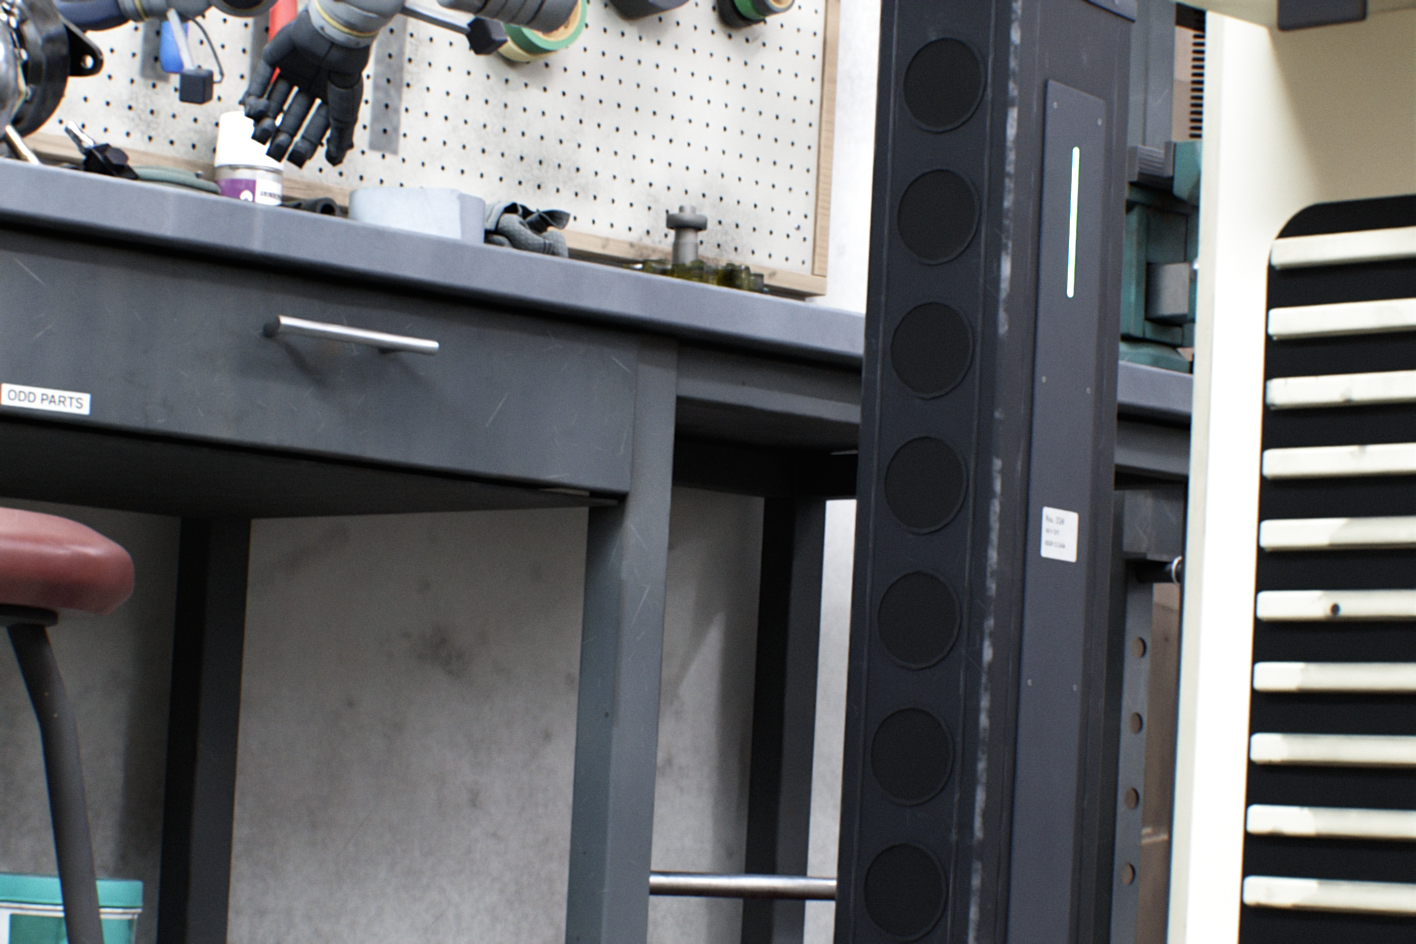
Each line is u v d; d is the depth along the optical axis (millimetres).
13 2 2772
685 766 4033
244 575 3549
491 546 3860
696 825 4041
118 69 3532
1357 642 992
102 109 3519
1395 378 985
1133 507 4006
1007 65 2452
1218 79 1051
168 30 3532
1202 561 1037
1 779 3456
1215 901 1019
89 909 2254
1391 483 988
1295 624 1008
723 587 4076
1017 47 2452
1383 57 1003
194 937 3499
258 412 2829
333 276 2885
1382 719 983
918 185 2482
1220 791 1021
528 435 3007
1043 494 2470
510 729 3871
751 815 4040
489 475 2981
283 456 2969
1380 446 988
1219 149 1045
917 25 2495
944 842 2422
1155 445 3545
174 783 3527
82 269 2724
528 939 3879
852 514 4211
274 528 3675
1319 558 1004
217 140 3609
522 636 3884
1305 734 1001
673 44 4012
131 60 3543
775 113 4112
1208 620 1030
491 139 3840
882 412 2481
